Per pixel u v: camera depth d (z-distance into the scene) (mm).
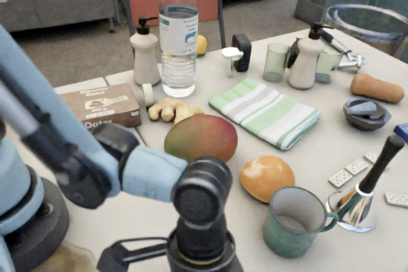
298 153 656
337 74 917
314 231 426
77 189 258
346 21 1485
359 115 730
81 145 257
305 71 806
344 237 512
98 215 519
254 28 2988
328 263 477
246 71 902
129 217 519
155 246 302
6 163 376
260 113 727
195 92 807
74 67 2278
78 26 2812
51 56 2381
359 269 473
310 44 763
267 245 494
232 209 542
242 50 844
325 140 692
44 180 509
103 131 284
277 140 652
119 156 276
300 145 675
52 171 227
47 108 238
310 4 3057
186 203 255
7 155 384
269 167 542
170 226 511
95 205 267
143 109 741
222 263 279
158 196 265
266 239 489
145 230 503
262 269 465
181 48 693
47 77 2160
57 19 2419
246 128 696
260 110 737
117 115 652
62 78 2160
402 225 536
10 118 197
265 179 531
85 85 804
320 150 667
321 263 477
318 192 580
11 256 412
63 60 2345
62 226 474
